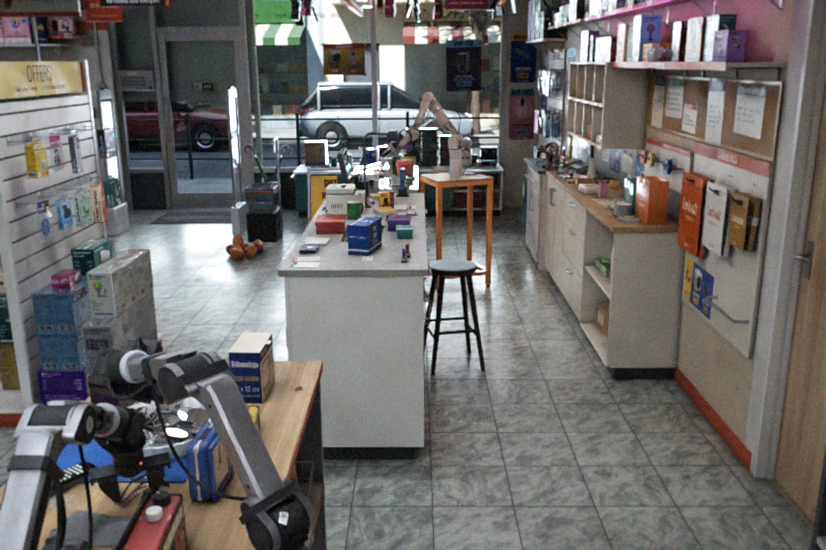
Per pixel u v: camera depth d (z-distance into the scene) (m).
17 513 1.077
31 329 3.946
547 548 2.964
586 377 4.555
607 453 3.675
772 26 3.254
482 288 6.351
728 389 3.732
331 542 3.012
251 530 1.213
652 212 4.290
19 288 3.829
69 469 1.684
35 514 1.081
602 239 5.052
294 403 2.057
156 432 1.839
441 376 4.587
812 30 2.945
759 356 3.394
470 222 6.587
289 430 1.907
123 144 9.663
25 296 3.887
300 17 7.904
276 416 1.982
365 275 3.359
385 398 3.520
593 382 4.484
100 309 1.962
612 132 5.072
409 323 3.425
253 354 2.022
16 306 3.806
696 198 3.914
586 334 5.008
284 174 9.758
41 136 4.055
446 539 3.025
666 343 4.440
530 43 9.228
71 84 4.449
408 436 3.569
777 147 3.214
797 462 3.220
